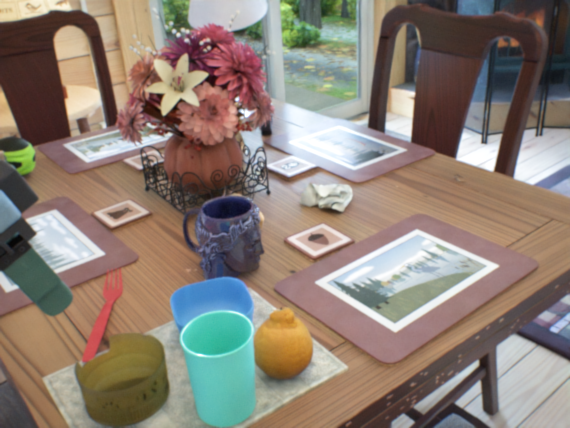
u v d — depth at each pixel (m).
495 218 1.023
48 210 1.130
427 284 0.852
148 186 1.179
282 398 0.673
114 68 2.694
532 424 1.604
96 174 1.286
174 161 1.089
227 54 1.041
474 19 1.276
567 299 2.061
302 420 0.649
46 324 0.824
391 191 1.138
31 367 0.748
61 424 0.662
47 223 1.082
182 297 0.799
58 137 1.671
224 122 1.026
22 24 1.570
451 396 1.456
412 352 0.729
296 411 0.660
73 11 1.633
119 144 1.428
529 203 1.065
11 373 0.740
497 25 1.238
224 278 0.811
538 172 3.011
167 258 0.963
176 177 1.100
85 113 2.125
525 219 1.015
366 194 1.132
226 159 1.092
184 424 0.647
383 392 0.679
